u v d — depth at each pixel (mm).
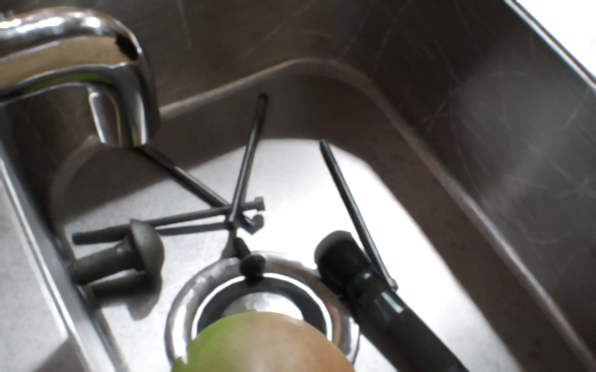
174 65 495
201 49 498
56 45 237
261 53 521
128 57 253
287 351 329
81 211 472
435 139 485
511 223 447
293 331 341
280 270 449
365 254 435
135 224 430
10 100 240
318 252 435
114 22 252
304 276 447
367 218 469
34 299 298
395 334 414
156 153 488
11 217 319
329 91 523
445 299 440
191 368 330
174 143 500
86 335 334
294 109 514
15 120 441
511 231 449
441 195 478
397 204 474
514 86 408
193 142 500
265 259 444
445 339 427
